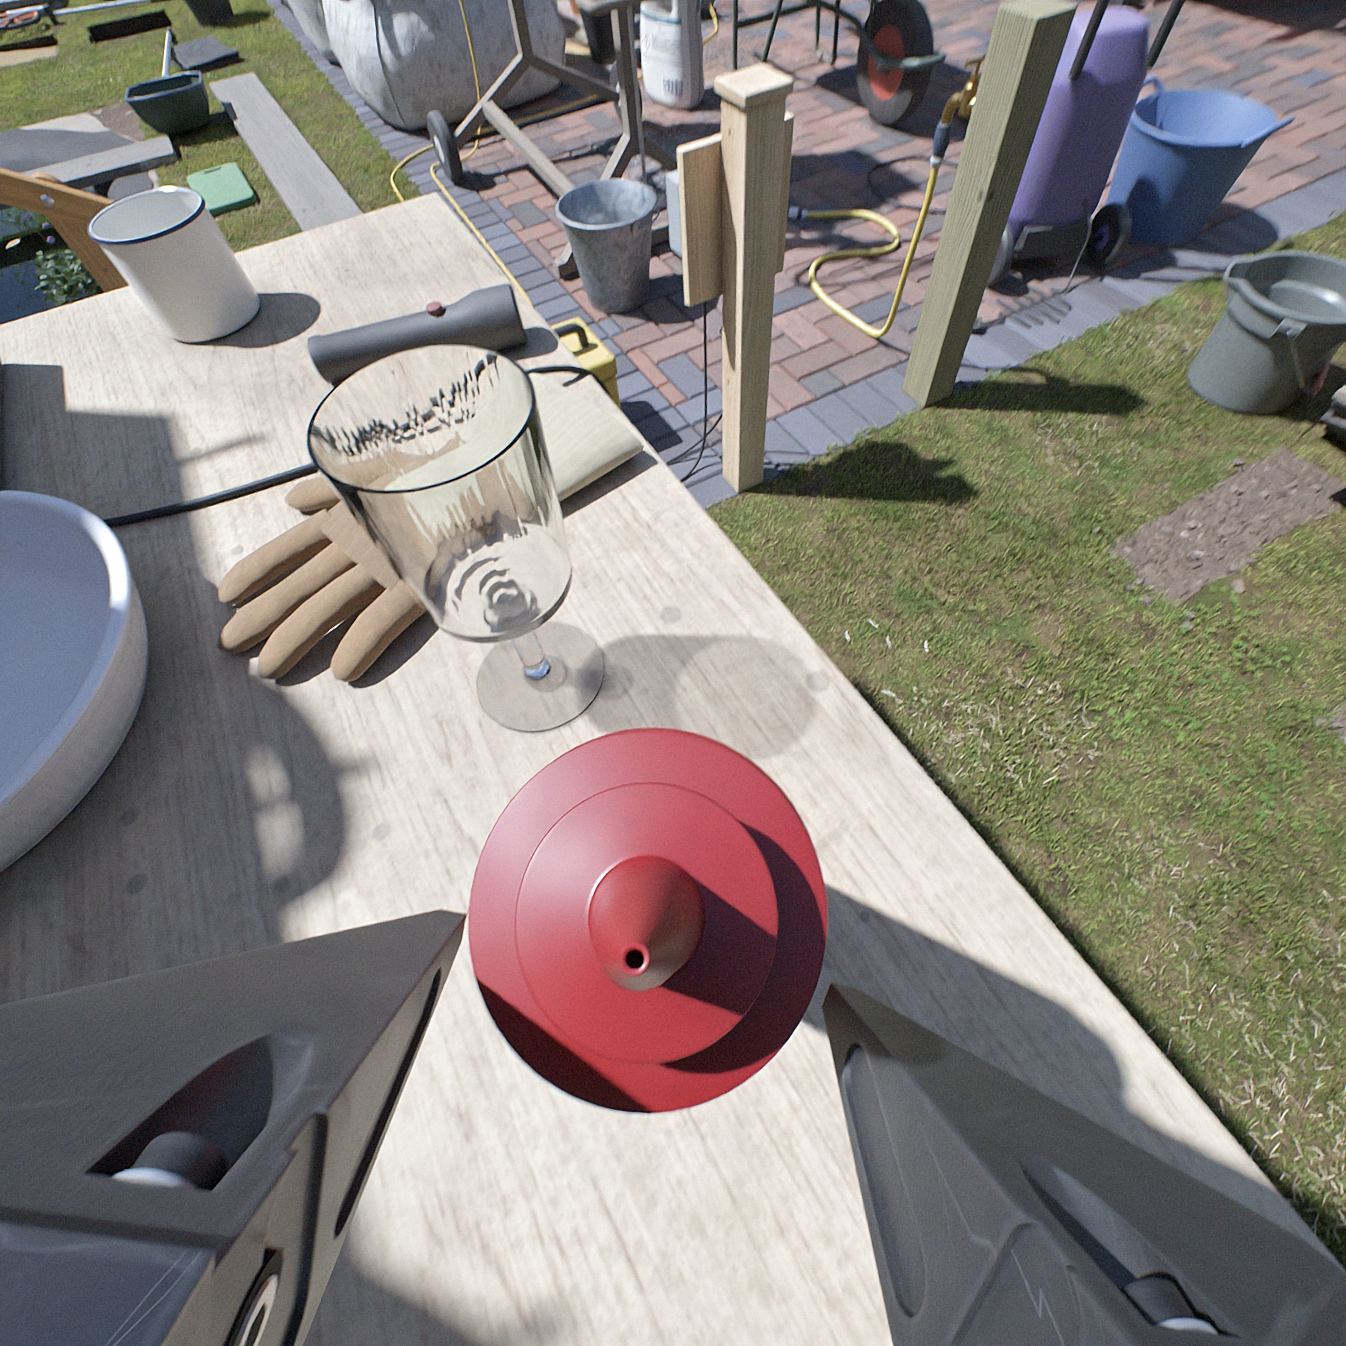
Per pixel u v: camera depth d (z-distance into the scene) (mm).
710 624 369
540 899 78
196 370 529
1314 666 1294
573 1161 245
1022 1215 57
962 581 1434
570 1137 248
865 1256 226
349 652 352
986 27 3214
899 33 2435
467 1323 223
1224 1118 932
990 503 1571
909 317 1988
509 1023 83
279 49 3628
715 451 1732
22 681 365
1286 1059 964
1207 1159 235
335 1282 230
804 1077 254
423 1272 230
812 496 1616
